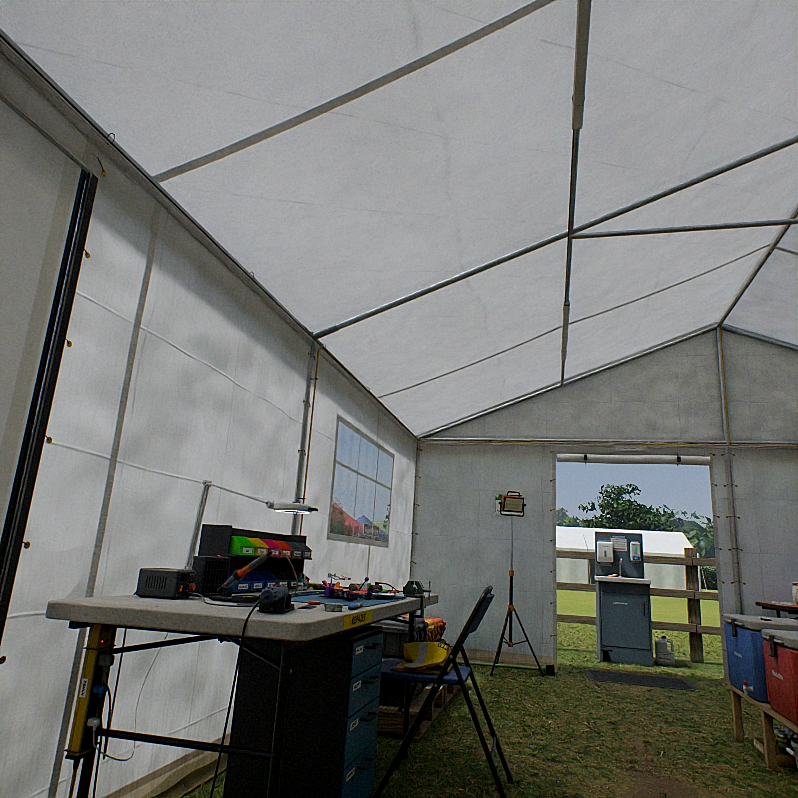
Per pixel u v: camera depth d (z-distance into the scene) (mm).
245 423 2821
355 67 2039
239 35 1819
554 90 2454
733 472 5679
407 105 2260
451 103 2321
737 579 5444
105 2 1633
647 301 4903
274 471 3124
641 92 2613
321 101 2123
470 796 2445
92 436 1890
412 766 2690
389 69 2090
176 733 2315
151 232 2167
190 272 2405
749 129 3145
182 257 2355
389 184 2635
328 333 3614
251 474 2883
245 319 2840
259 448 2957
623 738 3392
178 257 2330
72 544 1811
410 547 6129
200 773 2463
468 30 2053
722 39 2466
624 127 2803
